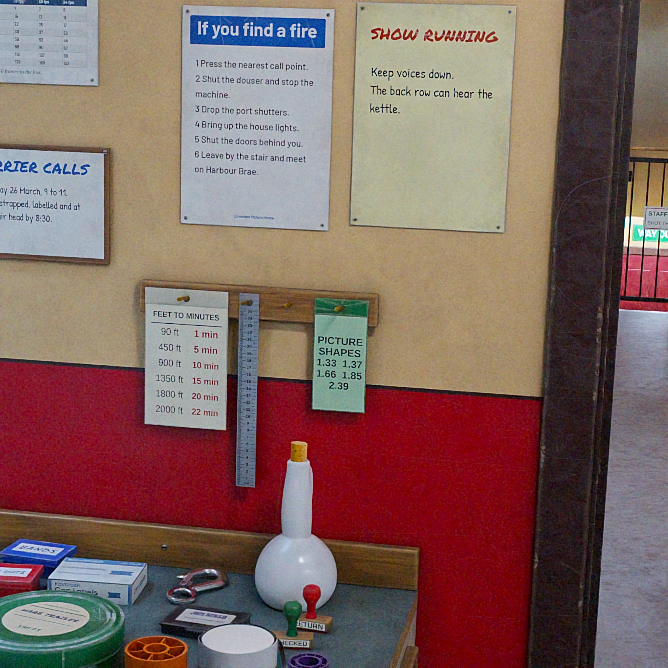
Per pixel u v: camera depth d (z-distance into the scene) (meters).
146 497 2.105
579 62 1.860
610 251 1.912
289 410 2.039
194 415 2.044
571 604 1.999
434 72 1.909
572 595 1.996
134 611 1.934
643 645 4.109
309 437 2.041
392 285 1.977
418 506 2.030
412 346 1.988
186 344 2.027
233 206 1.995
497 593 2.033
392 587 2.041
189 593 1.984
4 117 2.036
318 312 1.983
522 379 1.968
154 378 2.045
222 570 2.085
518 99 1.898
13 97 2.028
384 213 1.957
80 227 2.037
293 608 1.816
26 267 2.073
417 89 1.917
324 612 1.950
